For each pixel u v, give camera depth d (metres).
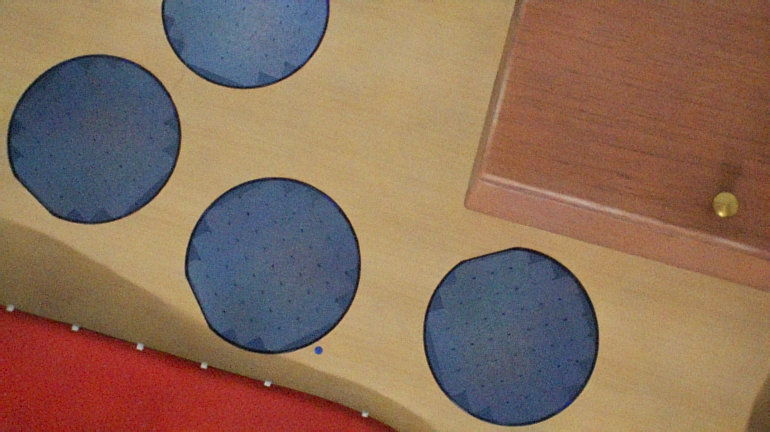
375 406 0.609
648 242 0.587
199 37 0.647
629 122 0.556
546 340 0.618
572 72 0.560
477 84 0.647
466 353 0.616
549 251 0.629
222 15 0.650
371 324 0.617
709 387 0.616
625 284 0.626
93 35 0.645
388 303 0.620
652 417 0.612
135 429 0.596
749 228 0.547
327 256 0.624
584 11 0.567
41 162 0.629
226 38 0.647
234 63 0.644
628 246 0.610
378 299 0.620
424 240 0.628
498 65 0.650
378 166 0.635
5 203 0.624
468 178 0.636
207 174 0.631
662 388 0.616
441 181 0.635
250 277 0.620
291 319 0.616
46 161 0.629
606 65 0.561
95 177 0.628
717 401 0.615
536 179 0.548
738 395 0.616
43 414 0.593
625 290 0.626
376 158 0.636
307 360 0.612
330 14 0.652
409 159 0.637
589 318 0.621
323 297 0.619
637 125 0.555
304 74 0.645
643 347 0.620
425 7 0.655
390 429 0.600
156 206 0.626
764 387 0.617
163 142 0.634
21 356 0.590
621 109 0.557
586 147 0.552
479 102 0.645
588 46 0.563
